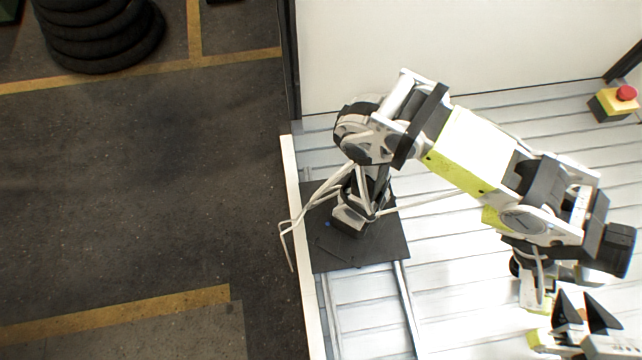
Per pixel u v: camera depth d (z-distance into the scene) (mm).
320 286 706
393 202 747
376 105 413
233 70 2067
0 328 1460
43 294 1520
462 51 768
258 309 1502
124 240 1625
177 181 1756
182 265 1579
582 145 853
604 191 801
